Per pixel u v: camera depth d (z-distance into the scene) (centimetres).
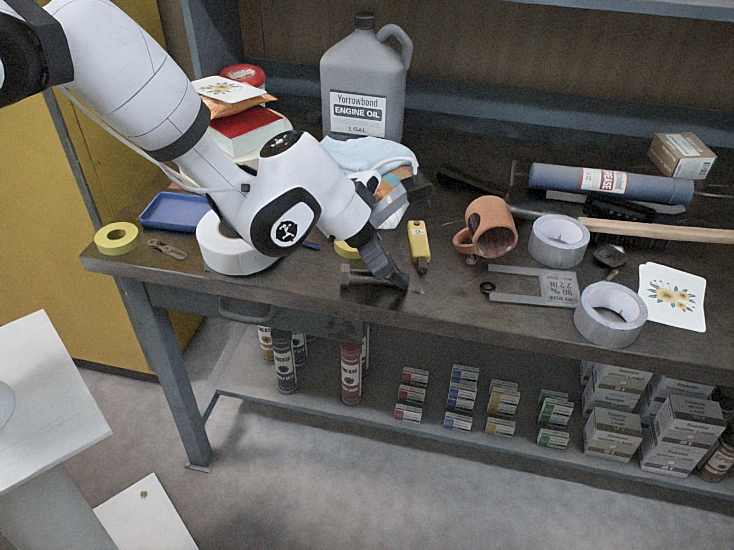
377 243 91.1
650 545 154.7
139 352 179.0
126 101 64.4
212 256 101.5
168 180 125.8
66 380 96.7
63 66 59.8
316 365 171.7
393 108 128.8
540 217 110.4
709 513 161.6
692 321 97.3
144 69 64.0
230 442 175.0
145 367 184.1
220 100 114.3
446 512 160.3
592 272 106.3
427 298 100.4
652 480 147.1
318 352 175.4
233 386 165.4
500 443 153.5
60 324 178.4
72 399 93.9
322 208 84.0
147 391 188.2
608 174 120.8
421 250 106.5
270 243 80.4
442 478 167.8
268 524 156.8
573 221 109.7
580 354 94.8
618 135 144.9
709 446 136.7
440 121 148.4
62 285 164.7
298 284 102.3
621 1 103.7
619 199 114.4
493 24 138.4
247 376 168.1
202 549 151.6
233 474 167.4
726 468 141.9
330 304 100.3
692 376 92.5
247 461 170.5
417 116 150.2
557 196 123.0
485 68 145.8
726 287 104.0
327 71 125.9
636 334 91.8
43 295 170.1
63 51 59.3
